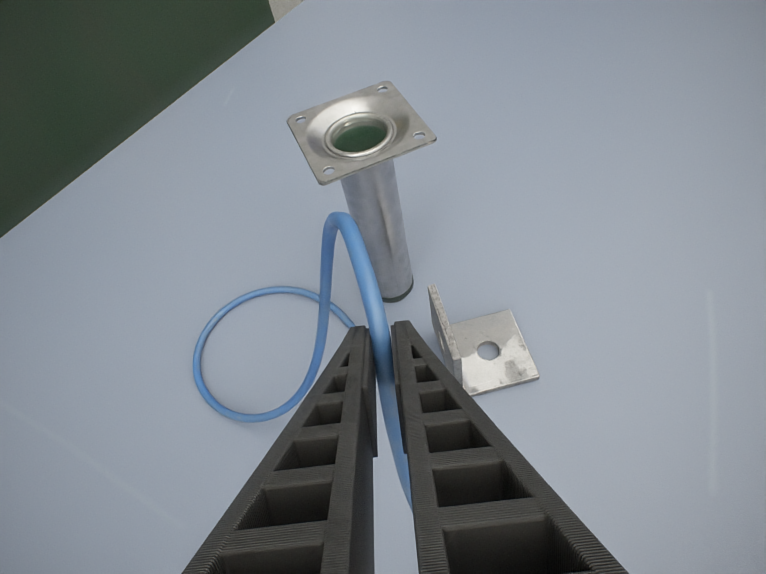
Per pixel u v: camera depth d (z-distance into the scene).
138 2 0.787
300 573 0.059
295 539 0.059
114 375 0.343
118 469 0.302
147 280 0.391
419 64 0.515
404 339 0.116
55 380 0.348
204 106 0.526
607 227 0.357
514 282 0.341
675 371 0.289
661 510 0.249
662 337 0.302
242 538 0.060
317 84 0.520
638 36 0.489
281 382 0.321
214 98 0.532
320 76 0.528
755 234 0.336
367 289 0.123
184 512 0.282
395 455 0.138
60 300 0.392
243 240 0.402
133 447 0.310
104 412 0.327
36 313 0.387
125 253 0.412
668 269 0.330
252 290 0.370
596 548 0.052
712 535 0.240
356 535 0.062
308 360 0.328
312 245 0.388
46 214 0.457
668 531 0.243
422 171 0.419
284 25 0.607
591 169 0.393
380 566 0.252
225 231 0.411
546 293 0.332
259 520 0.067
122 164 0.486
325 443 0.080
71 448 0.315
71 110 0.756
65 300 0.391
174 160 0.478
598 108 0.434
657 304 0.316
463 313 0.332
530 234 0.363
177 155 0.482
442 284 0.348
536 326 0.319
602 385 0.290
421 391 0.091
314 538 0.059
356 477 0.070
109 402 0.331
